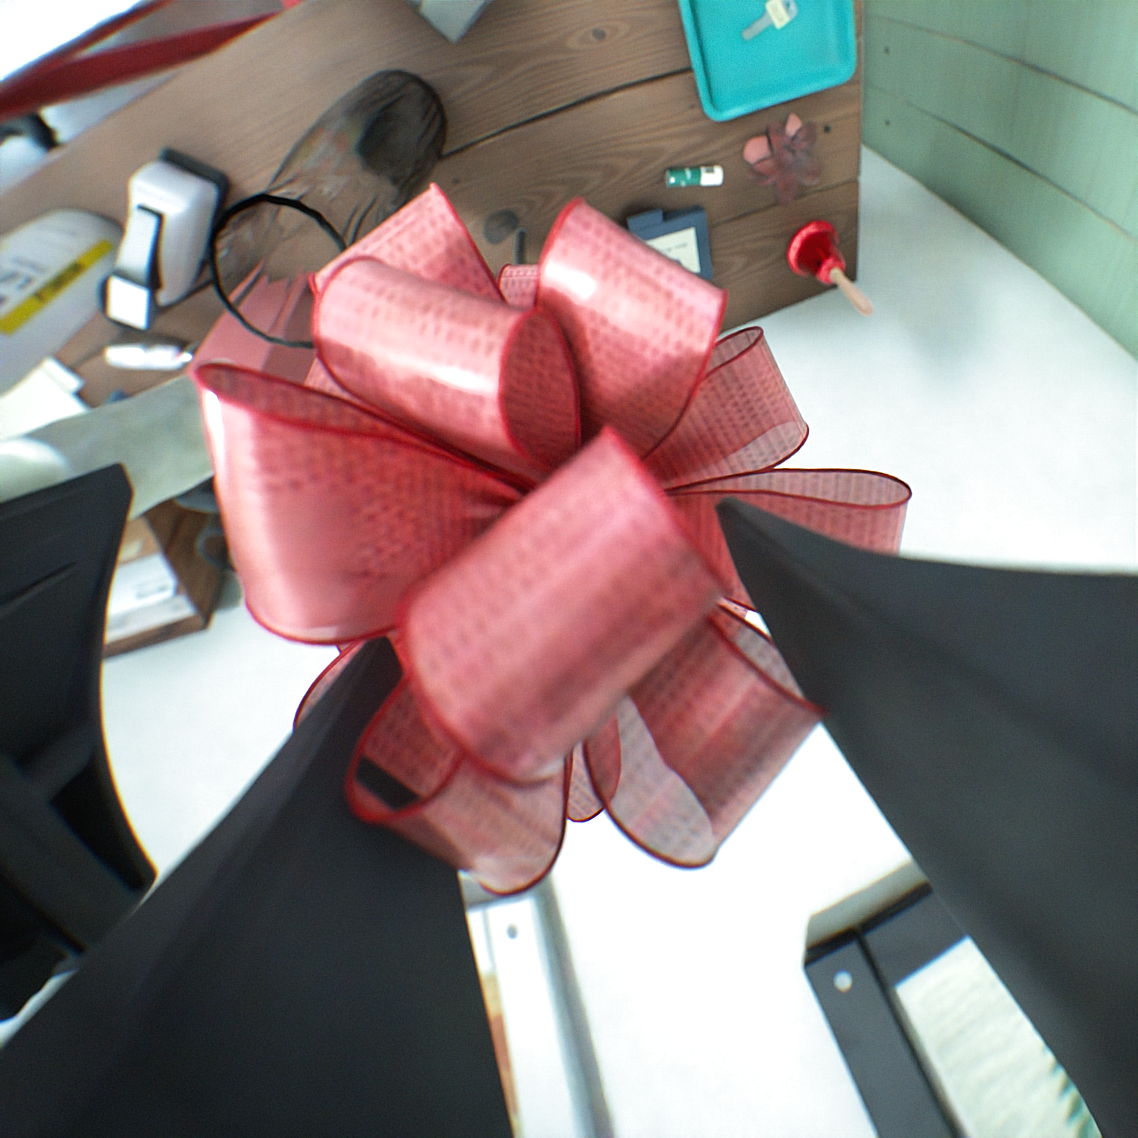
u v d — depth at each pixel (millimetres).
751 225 464
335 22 205
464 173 311
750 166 425
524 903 169
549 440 72
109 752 170
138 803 153
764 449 101
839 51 379
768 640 64
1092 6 351
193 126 179
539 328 58
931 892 171
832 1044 126
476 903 173
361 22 214
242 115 197
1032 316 513
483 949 146
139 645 220
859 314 540
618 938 169
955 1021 123
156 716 204
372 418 52
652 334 61
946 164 659
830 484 99
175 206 167
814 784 238
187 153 184
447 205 63
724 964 160
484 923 157
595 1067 116
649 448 77
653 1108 103
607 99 333
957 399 445
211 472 126
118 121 146
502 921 159
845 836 212
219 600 299
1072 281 508
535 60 290
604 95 334
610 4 291
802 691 53
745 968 159
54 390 174
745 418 99
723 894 191
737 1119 101
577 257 57
